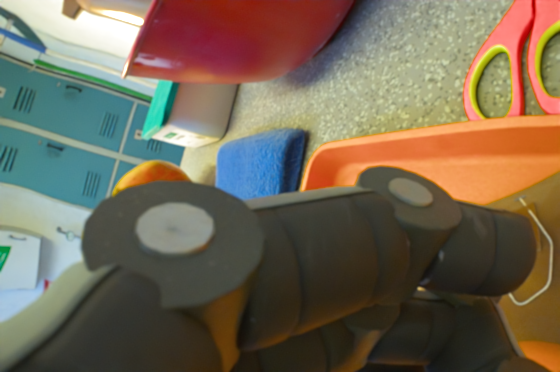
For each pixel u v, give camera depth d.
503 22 0.140
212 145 0.505
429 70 0.191
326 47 0.296
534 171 0.124
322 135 0.265
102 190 1.764
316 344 0.052
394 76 0.214
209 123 0.449
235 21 0.209
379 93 0.222
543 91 0.118
